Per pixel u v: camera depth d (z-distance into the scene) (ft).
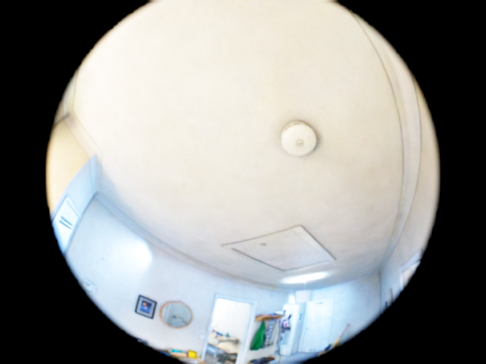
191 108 1.611
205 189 2.491
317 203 2.325
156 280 4.194
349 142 1.545
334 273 5.795
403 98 0.834
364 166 1.701
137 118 1.751
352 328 4.530
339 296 8.429
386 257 4.485
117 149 2.225
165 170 2.358
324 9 0.562
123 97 1.513
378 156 1.536
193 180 2.397
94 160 2.459
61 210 1.349
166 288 4.284
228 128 1.732
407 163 1.378
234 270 6.003
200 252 4.884
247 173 2.133
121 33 0.763
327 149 1.682
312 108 1.404
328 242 3.233
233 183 2.299
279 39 0.973
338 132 1.504
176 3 0.636
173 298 4.198
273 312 7.298
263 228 3.027
